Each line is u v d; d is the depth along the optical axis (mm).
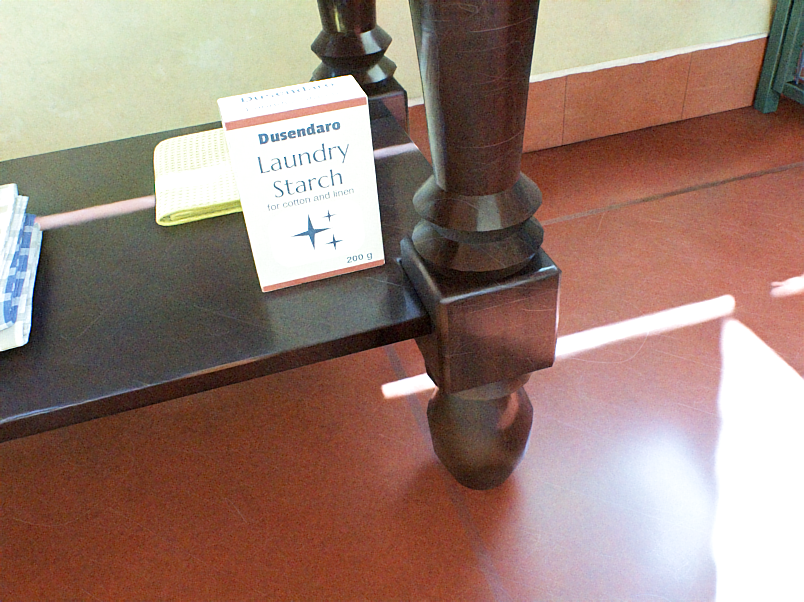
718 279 816
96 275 551
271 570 565
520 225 454
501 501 601
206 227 596
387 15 930
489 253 457
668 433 645
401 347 763
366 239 516
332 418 689
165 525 606
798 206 923
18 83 849
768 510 576
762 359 710
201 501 623
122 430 697
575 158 1070
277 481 634
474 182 436
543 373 717
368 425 679
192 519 609
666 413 664
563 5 992
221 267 547
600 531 572
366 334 477
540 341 503
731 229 893
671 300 792
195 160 673
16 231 544
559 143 1101
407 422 678
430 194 459
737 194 957
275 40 907
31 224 584
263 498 621
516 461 583
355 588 548
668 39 1069
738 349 724
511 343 496
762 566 538
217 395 726
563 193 992
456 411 555
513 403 557
